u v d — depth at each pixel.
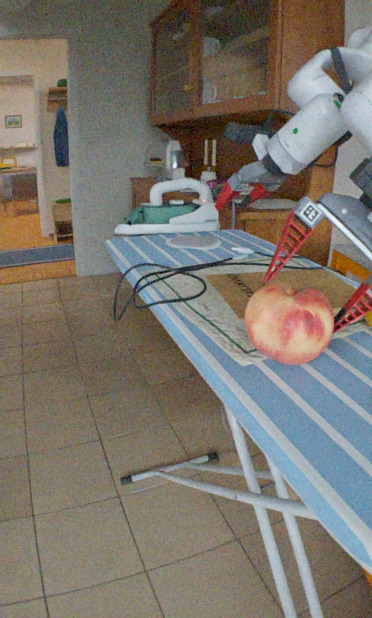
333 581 0.901
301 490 0.253
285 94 1.177
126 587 0.903
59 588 0.879
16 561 0.940
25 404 1.645
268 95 1.199
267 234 1.344
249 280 0.621
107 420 1.580
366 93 0.382
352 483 0.244
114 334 2.302
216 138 2.202
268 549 0.618
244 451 0.684
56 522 1.091
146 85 2.831
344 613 0.804
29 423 1.529
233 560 0.991
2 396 1.686
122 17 2.529
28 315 2.518
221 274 0.645
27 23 2.293
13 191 5.878
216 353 0.415
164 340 2.248
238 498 0.644
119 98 2.797
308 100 0.559
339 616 0.797
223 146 2.140
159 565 0.975
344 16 1.129
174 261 0.724
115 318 0.640
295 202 1.549
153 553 1.012
